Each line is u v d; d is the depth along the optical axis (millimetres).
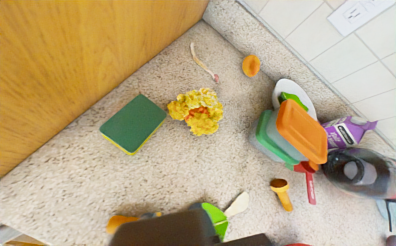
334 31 362
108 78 238
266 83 496
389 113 442
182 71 356
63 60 150
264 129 329
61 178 198
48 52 133
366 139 527
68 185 198
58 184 194
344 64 402
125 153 241
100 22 159
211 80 388
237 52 488
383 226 490
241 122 380
